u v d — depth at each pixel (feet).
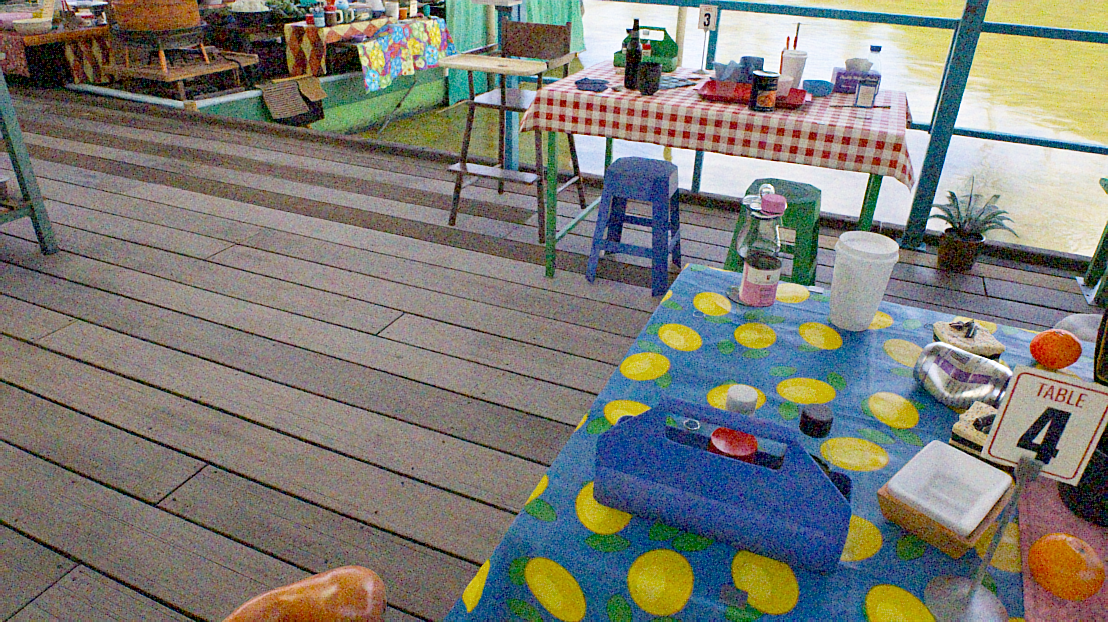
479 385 7.318
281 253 9.951
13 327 8.024
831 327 3.629
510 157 12.808
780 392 3.112
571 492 2.539
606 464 2.381
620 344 8.097
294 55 19.386
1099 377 3.214
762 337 3.524
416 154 13.890
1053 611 2.123
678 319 3.655
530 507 2.467
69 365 7.396
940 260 10.193
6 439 6.344
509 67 9.359
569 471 2.634
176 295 8.795
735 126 7.626
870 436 2.860
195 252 9.886
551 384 7.373
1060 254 10.329
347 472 6.134
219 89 18.496
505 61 9.681
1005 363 3.373
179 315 8.368
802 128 7.372
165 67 16.596
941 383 3.054
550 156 8.740
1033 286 9.726
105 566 5.158
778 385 3.159
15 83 18.562
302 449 6.375
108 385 7.113
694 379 3.181
